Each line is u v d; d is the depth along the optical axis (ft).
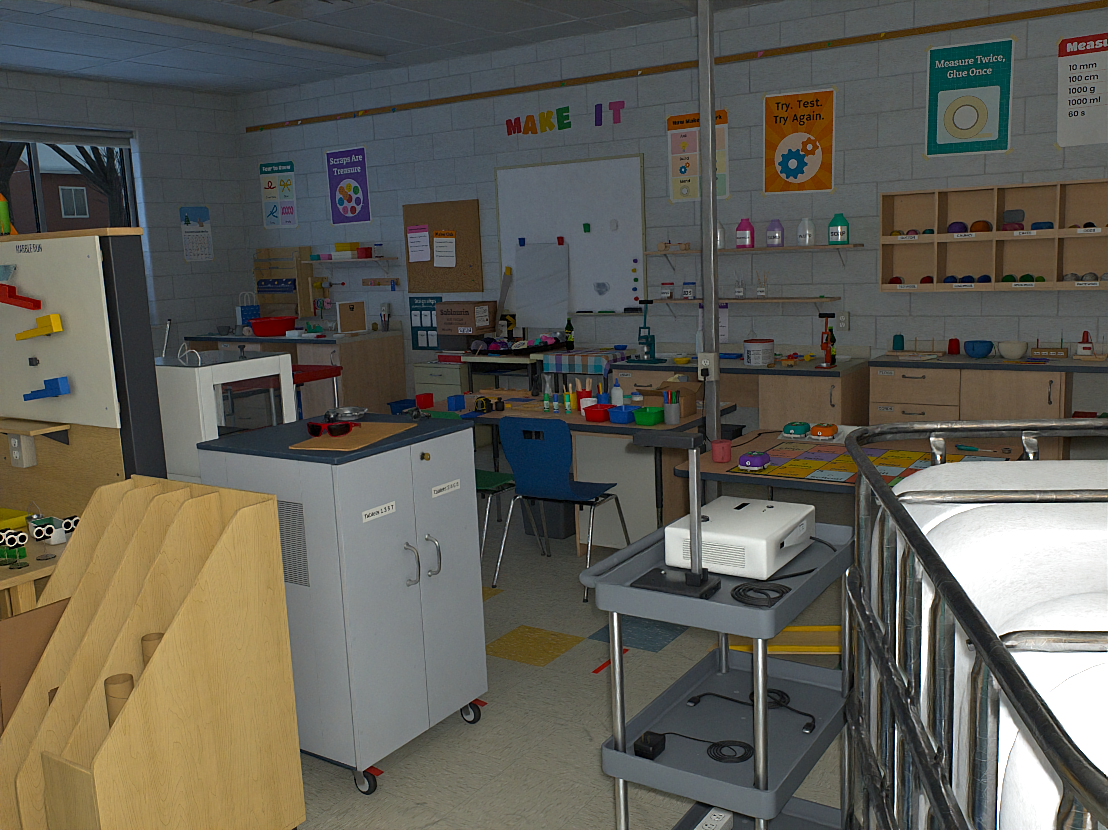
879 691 4.482
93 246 9.088
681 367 20.552
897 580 4.449
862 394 20.056
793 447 14.144
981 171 18.777
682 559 7.019
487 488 15.344
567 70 23.184
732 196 21.506
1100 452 18.355
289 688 8.482
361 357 25.888
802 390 19.317
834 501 18.741
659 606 6.235
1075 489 4.229
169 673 7.485
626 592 6.352
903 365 18.771
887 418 19.174
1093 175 17.801
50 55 22.427
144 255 27.494
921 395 18.761
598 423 14.518
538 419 14.021
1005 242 18.725
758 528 6.921
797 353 20.904
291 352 27.693
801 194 20.690
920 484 4.852
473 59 24.545
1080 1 17.485
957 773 3.361
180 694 7.576
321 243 28.328
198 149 28.479
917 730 3.624
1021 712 2.235
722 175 21.543
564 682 11.540
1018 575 3.601
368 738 9.157
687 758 6.775
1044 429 5.377
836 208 20.348
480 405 15.792
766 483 12.492
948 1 18.618
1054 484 4.498
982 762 2.838
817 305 20.882
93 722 7.726
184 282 28.317
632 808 8.920
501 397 17.421
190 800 7.704
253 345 26.919
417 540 9.578
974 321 19.268
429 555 9.737
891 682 4.029
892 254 19.817
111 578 8.660
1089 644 2.747
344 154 27.315
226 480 9.475
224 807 7.978
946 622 3.310
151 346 9.517
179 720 7.581
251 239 29.862
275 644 8.328
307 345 25.796
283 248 29.113
